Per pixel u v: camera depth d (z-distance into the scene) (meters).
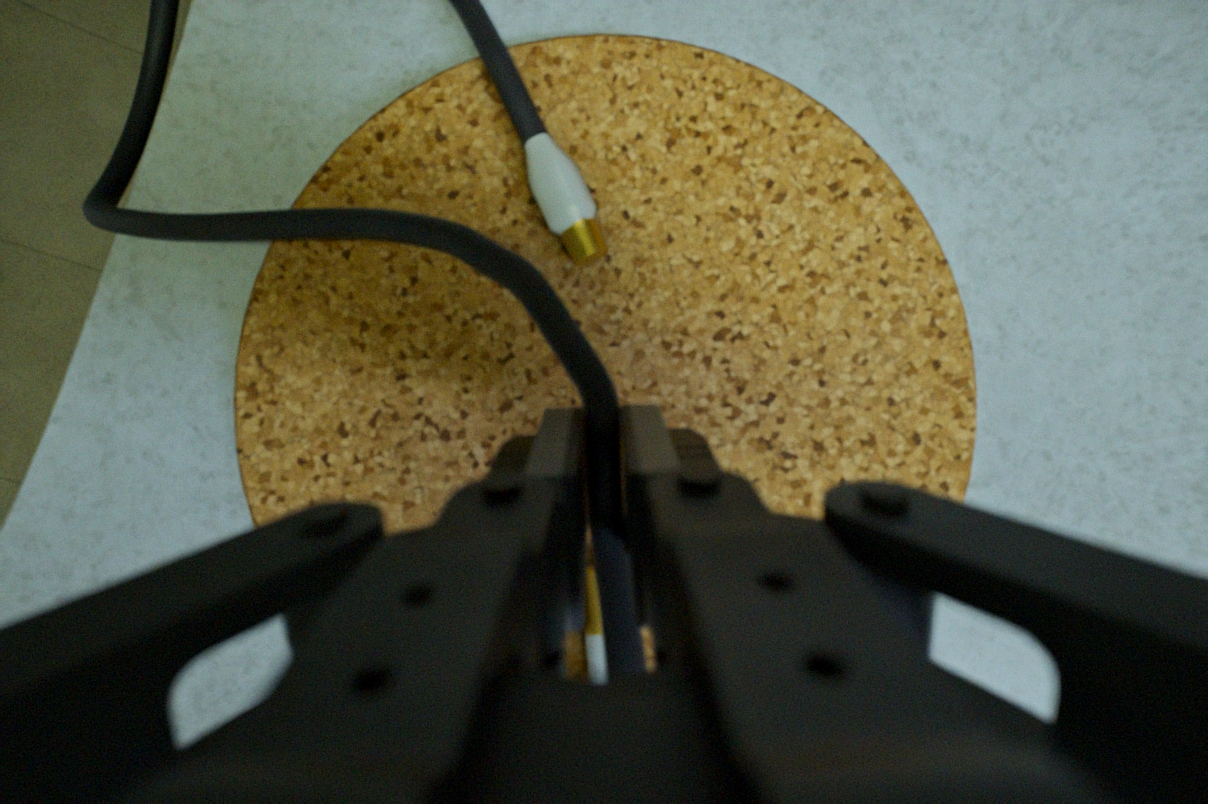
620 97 0.164
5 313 0.924
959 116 0.174
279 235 0.149
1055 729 0.054
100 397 0.171
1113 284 0.172
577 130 0.163
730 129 0.163
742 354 0.161
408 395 0.161
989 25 0.175
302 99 0.174
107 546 0.170
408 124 0.164
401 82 0.175
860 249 0.162
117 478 0.171
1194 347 0.171
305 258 0.162
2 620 0.169
